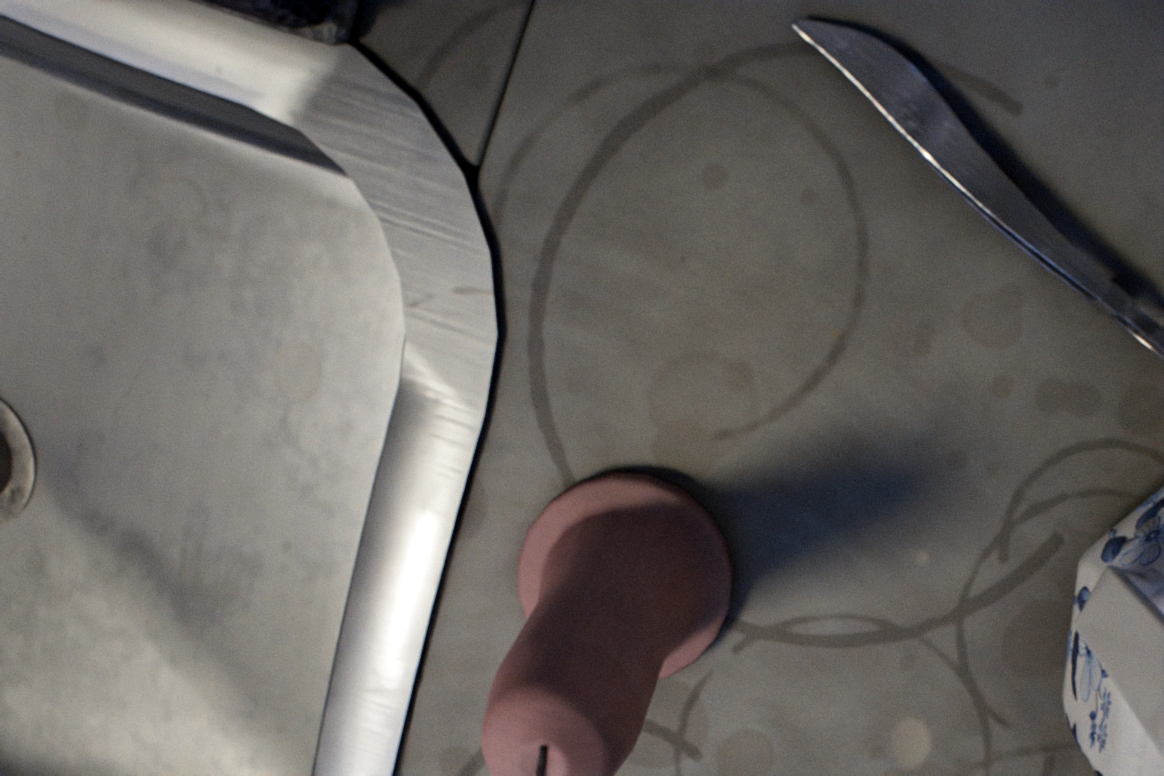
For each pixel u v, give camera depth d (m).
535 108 0.176
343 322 0.372
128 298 0.360
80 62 0.227
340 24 0.161
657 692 0.232
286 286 0.364
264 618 0.425
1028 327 0.200
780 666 0.231
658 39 0.172
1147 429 0.210
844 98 0.179
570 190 0.184
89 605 0.416
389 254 0.362
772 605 0.224
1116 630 0.151
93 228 0.347
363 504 0.405
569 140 0.180
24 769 0.450
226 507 0.402
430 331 0.192
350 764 0.233
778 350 0.200
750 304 0.196
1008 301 0.197
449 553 0.215
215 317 0.367
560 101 0.176
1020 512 0.217
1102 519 0.218
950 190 0.187
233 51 0.165
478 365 0.196
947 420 0.208
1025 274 0.195
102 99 0.328
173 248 0.354
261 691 0.440
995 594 0.225
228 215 0.350
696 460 0.209
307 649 0.432
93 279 0.356
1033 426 0.209
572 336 0.197
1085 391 0.206
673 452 0.208
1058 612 0.228
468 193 0.181
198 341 0.370
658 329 0.197
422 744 0.235
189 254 0.355
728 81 0.176
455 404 0.199
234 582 0.416
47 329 0.363
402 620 0.219
